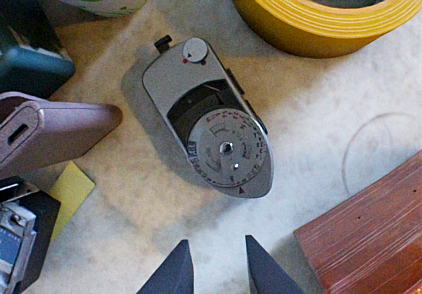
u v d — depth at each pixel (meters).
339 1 0.165
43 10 0.151
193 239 0.166
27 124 0.088
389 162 0.173
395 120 0.172
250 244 0.067
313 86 0.167
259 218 0.168
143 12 0.157
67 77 0.141
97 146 0.159
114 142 0.159
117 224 0.162
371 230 0.124
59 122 0.098
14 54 0.100
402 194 0.137
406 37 0.170
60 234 0.159
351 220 0.141
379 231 0.120
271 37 0.148
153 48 0.159
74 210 0.158
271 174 0.143
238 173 0.140
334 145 0.169
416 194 0.129
